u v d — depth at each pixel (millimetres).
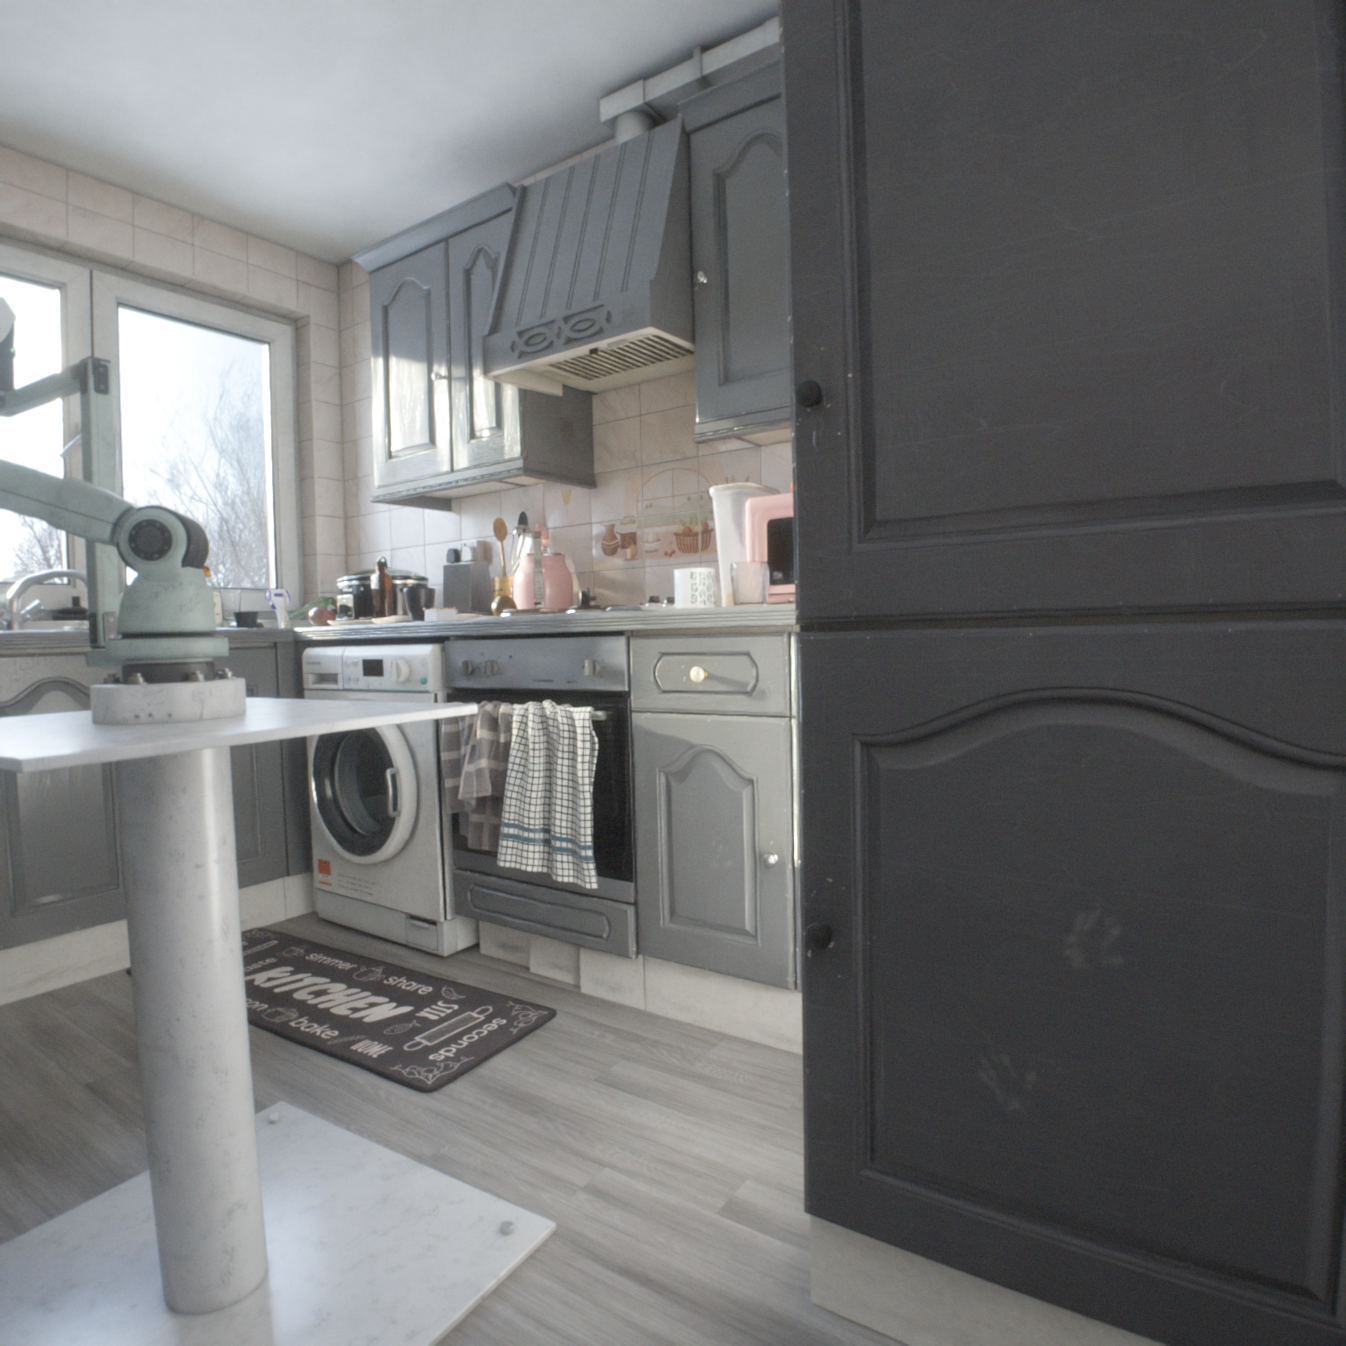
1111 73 749
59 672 2033
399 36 2039
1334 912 691
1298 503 697
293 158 2555
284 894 2569
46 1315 991
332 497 3340
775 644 1624
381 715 991
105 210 2623
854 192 909
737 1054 1682
